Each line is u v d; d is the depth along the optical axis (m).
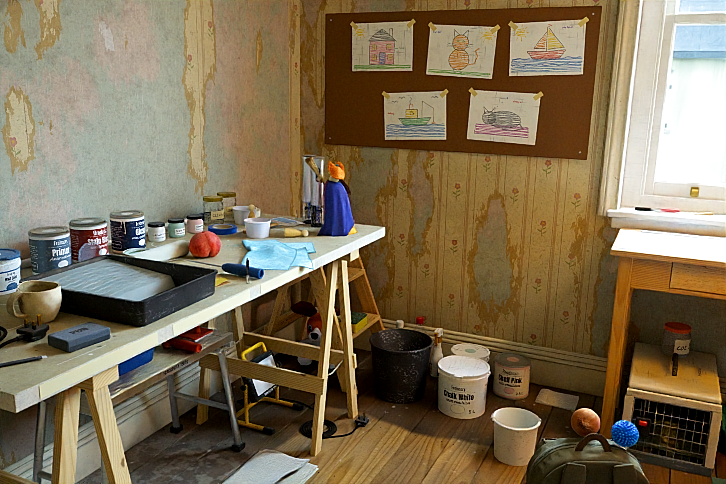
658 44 2.710
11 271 1.702
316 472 2.362
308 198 2.596
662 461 2.436
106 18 2.174
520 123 2.895
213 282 1.711
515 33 2.827
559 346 3.032
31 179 1.991
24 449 2.081
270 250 2.109
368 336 3.420
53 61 2.012
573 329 2.989
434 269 3.214
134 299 1.643
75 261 1.985
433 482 2.316
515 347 3.108
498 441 2.446
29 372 1.250
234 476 2.308
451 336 3.232
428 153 3.106
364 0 3.085
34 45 1.947
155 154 2.452
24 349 1.356
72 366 1.280
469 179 3.049
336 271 2.441
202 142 2.687
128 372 2.027
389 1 3.036
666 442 2.576
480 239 3.086
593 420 1.785
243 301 1.769
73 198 2.139
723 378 2.764
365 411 2.811
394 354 2.813
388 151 3.189
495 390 2.989
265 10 2.974
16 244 1.970
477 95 2.948
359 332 3.079
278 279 1.918
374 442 2.568
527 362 2.944
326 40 3.199
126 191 2.343
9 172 1.922
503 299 3.098
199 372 2.820
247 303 3.119
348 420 2.732
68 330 1.396
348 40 3.152
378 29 3.077
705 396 2.344
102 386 1.375
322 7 3.180
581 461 1.712
